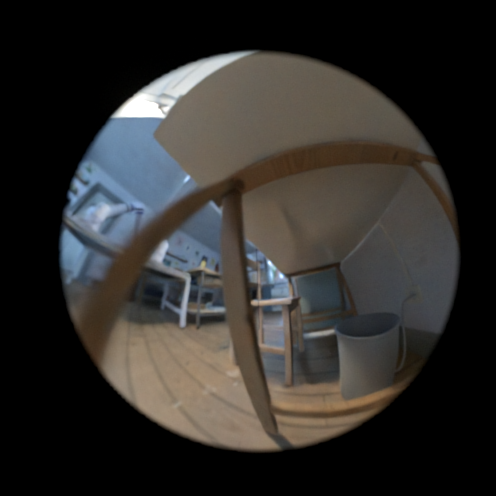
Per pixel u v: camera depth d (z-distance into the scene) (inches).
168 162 36.79
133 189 37.67
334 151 3.25
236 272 4.64
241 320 3.94
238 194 6.26
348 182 6.11
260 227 13.05
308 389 4.56
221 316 69.23
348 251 22.12
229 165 5.72
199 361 11.23
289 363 8.83
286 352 10.15
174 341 15.63
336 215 10.59
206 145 3.88
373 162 2.57
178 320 35.88
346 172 5.26
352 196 7.44
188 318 45.19
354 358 3.51
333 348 13.15
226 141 3.96
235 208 5.77
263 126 3.20
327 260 27.52
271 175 5.54
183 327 28.03
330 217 11.05
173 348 12.22
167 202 68.09
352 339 4.79
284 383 6.96
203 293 119.79
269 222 12.23
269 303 15.63
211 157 4.83
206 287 107.41
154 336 12.86
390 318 3.86
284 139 4.00
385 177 3.60
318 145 3.37
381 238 10.64
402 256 5.77
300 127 3.01
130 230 43.32
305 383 5.96
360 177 5.13
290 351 9.97
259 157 5.35
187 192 63.95
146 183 41.42
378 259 12.24
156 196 57.71
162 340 13.20
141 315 20.78
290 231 14.03
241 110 2.09
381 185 4.66
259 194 8.54
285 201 9.32
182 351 12.65
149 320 20.79
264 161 4.65
